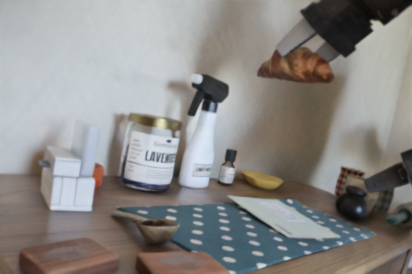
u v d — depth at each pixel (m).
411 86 1.594
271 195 0.804
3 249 0.292
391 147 1.668
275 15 0.875
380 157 1.680
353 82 1.274
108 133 0.649
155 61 0.674
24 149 0.541
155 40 0.659
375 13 0.457
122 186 0.596
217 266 0.333
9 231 0.329
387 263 0.713
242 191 0.776
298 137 1.106
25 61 0.499
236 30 0.798
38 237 0.335
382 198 0.879
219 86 0.679
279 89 0.973
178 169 0.799
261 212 0.598
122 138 0.674
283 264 0.422
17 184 0.472
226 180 0.787
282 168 1.090
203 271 0.316
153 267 0.301
